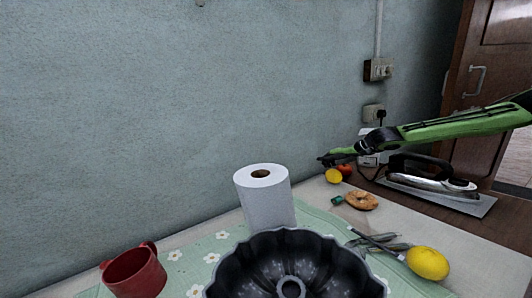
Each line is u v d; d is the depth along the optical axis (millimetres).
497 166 1355
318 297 309
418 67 948
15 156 336
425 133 437
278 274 362
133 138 418
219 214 590
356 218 491
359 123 828
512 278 315
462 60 752
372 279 268
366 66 728
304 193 634
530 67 1045
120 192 435
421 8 823
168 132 451
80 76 349
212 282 287
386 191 605
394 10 737
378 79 755
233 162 563
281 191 373
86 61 347
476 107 927
